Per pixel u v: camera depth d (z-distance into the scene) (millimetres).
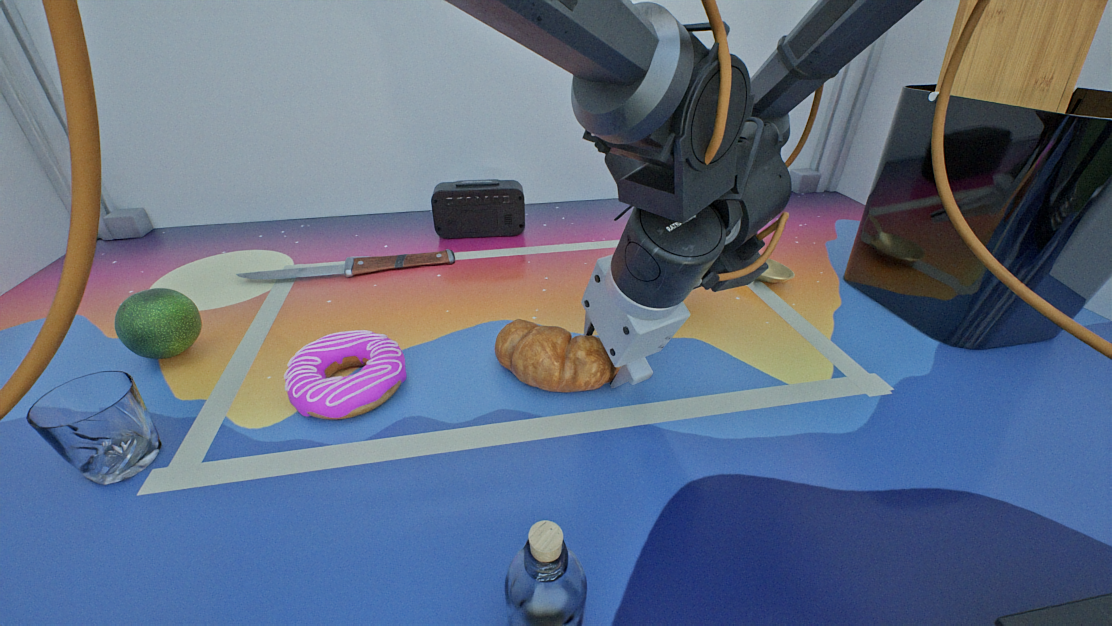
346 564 303
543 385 416
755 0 743
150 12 631
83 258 110
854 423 401
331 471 364
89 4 616
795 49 280
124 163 717
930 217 484
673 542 313
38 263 647
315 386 396
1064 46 464
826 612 277
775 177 289
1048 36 456
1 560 306
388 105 735
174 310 436
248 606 282
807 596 284
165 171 732
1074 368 460
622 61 180
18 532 323
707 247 266
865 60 789
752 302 566
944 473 358
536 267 646
